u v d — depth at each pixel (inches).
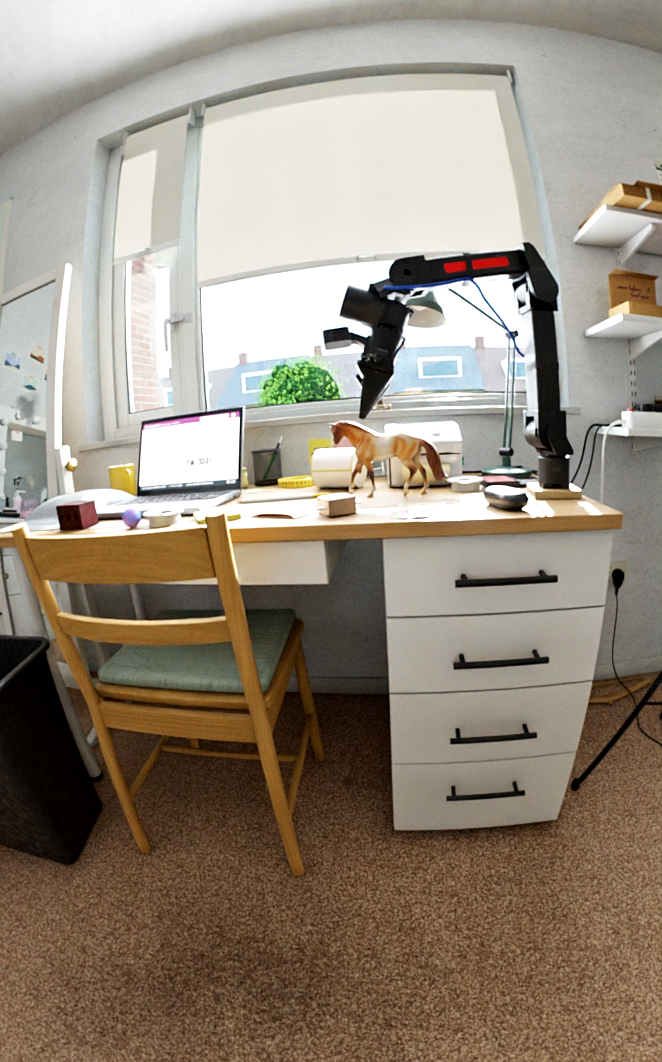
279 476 50.83
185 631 23.11
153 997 15.64
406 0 29.25
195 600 56.00
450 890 26.20
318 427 49.03
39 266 47.08
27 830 24.19
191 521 29.17
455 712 28.53
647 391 43.54
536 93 35.09
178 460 40.56
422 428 38.41
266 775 26.57
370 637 54.38
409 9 31.07
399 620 27.30
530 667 27.16
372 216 43.27
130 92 38.91
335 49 35.86
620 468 46.12
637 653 51.17
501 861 28.26
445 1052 12.71
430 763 29.98
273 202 43.82
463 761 29.55
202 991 17.01
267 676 28.51
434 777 30.18
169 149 42.56
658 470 45.51
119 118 40.30
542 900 23.56
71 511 28.90
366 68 37.04
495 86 36.41
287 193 43.39
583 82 33.30
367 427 48.45
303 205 43.61
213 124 41.29
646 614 49.79
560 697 27.49
